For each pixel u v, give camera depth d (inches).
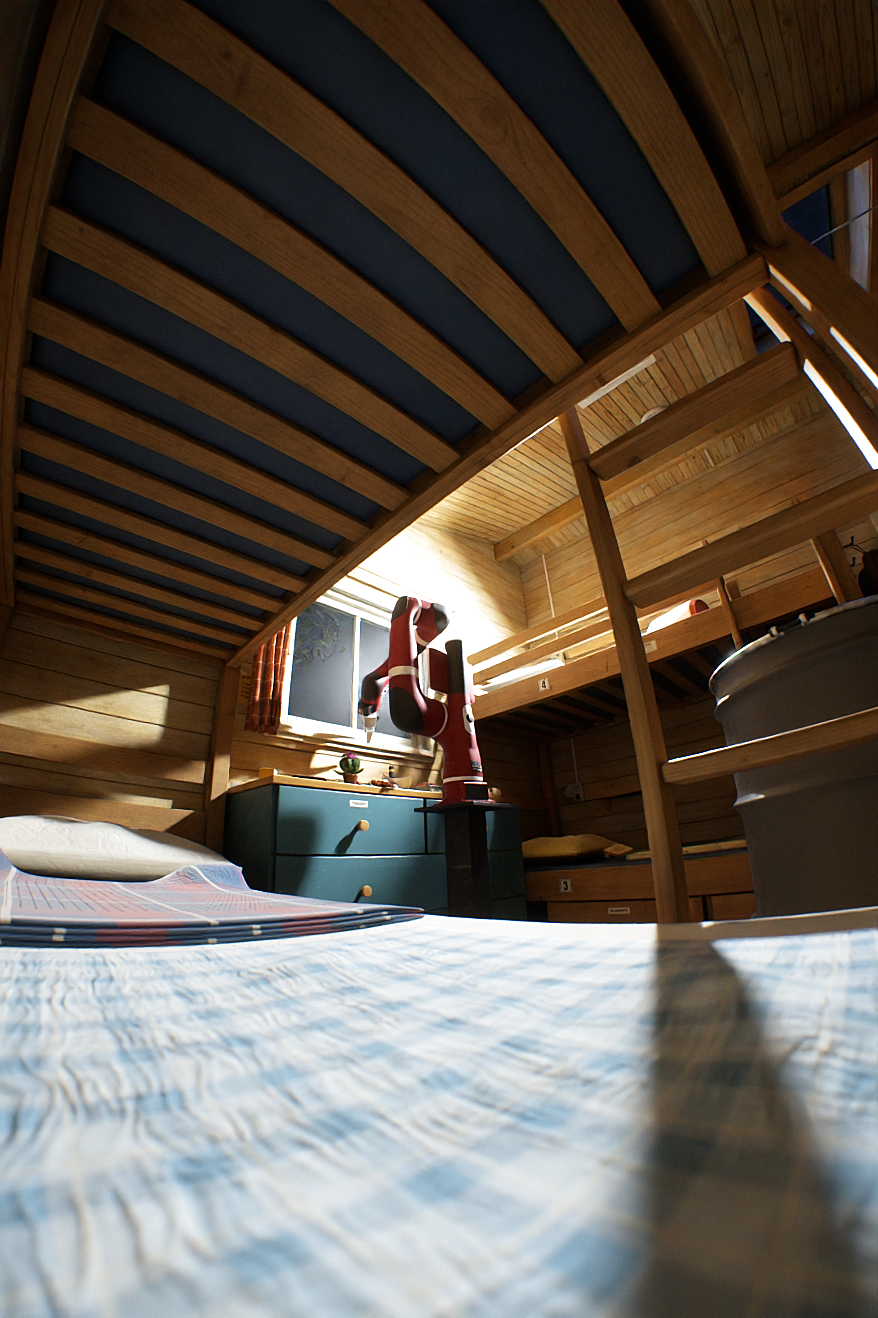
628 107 13.85
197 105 13.16
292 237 19.52
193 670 68.09
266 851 51.28
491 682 119.25
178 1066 5.29
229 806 63.62
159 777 57.54
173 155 14.62
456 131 15.66
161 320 23.13
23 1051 4.62
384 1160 3.56
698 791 95.78
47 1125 3.19
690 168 16.04
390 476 38.19
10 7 6.52
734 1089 4.03
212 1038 6.51
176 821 57.23
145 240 18.52
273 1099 4.72
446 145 16.26
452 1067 5.85
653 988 8.15
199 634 62.49
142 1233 2.13
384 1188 3.08
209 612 55.79
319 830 55.72
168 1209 2.47
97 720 55.49
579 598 133.97
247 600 53.86
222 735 65.47
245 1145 3.63
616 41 11.33
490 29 11.53
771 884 30.55
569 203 18.41
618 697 95.47
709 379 84.74
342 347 26.83
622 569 27.21
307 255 20.55
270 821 52.28
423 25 11.10
